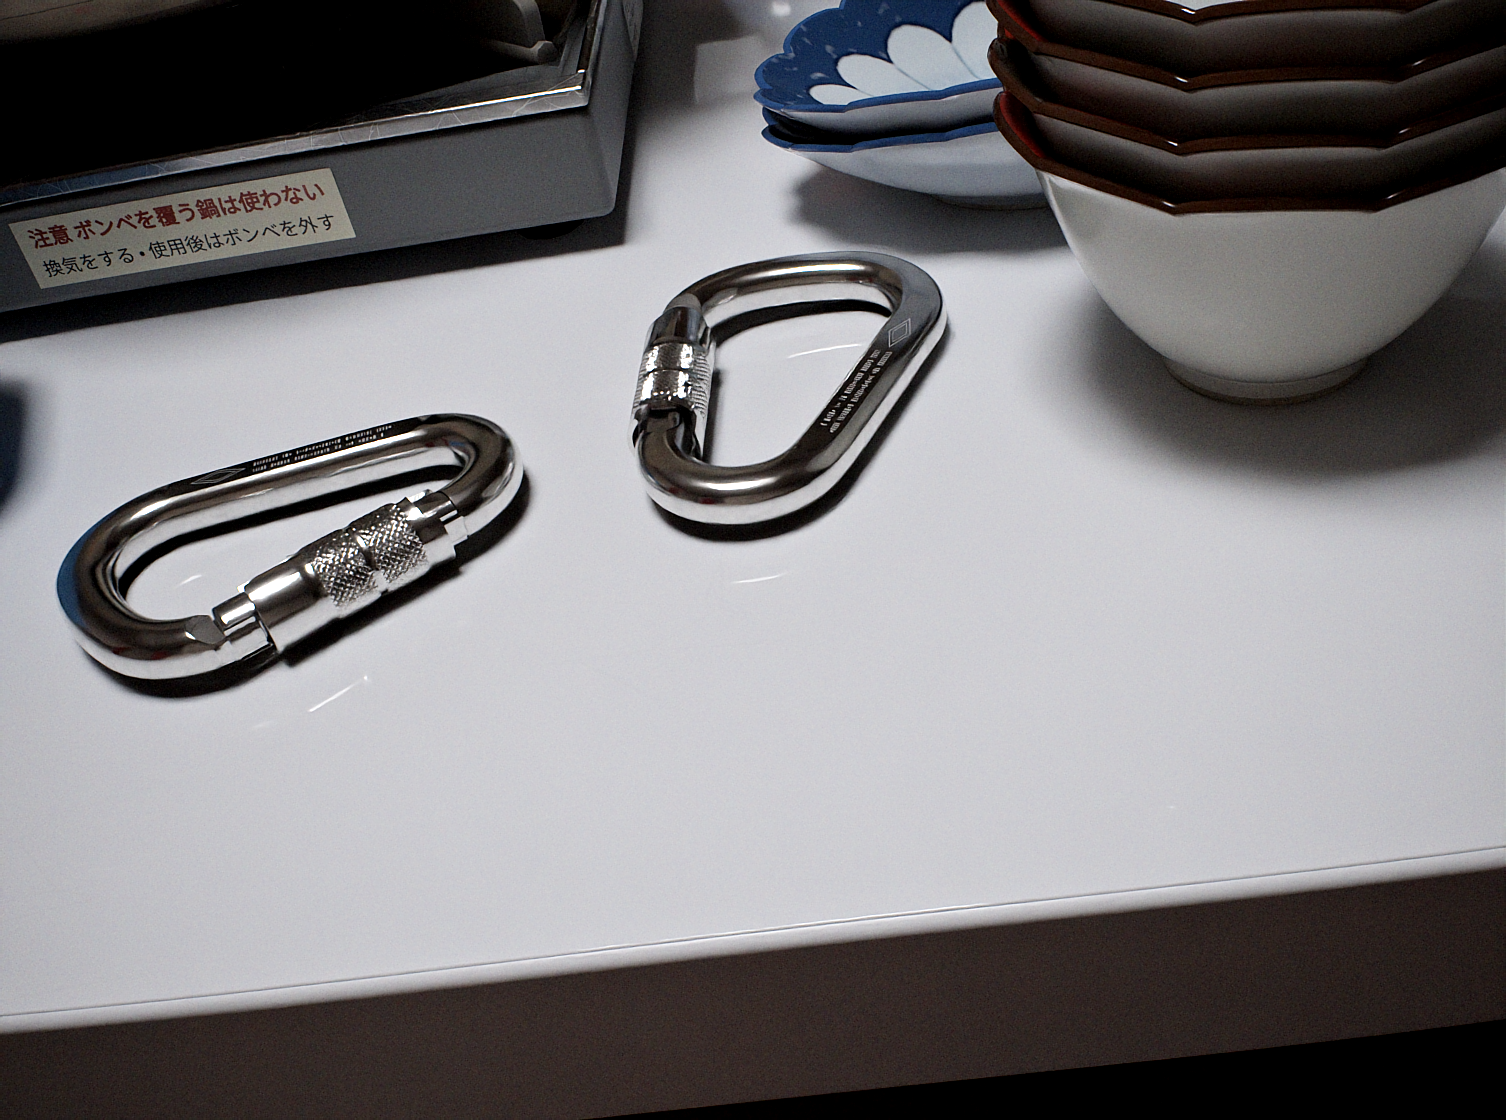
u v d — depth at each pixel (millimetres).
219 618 319
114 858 292
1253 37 259
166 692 327
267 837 289
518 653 318
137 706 325
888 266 391
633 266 441
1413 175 275
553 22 471
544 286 441
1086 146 294
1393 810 251
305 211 441
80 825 300
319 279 468
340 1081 277
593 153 432
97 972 271
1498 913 250
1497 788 251
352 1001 261
